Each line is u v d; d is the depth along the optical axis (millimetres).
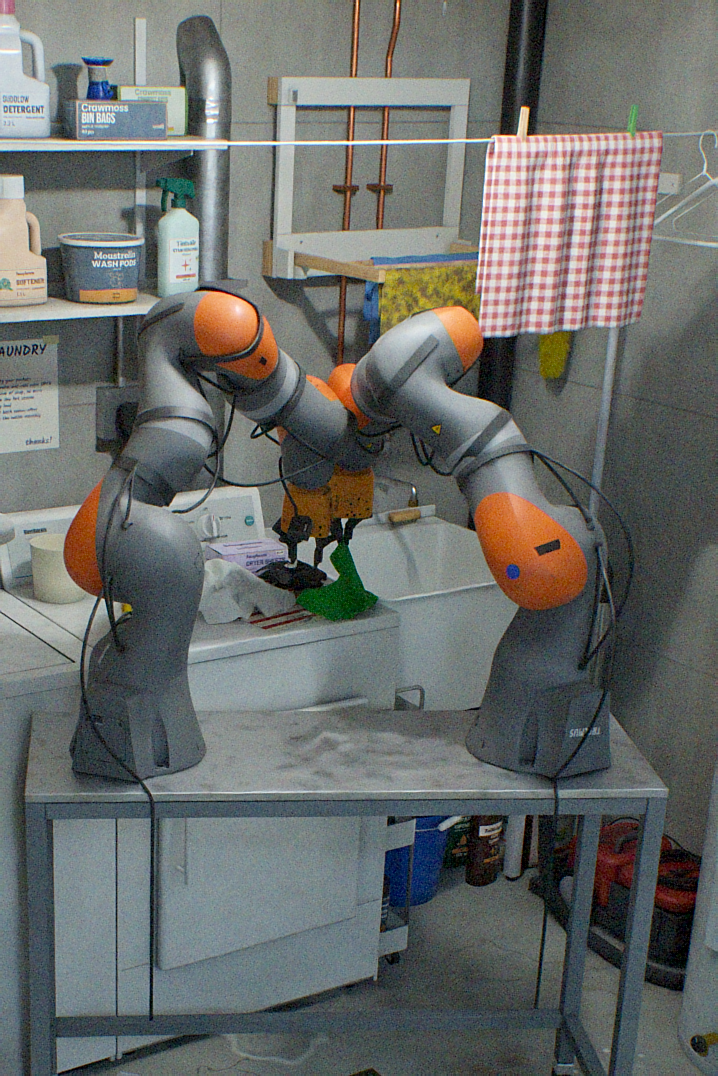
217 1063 3653
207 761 2978
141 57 3743
